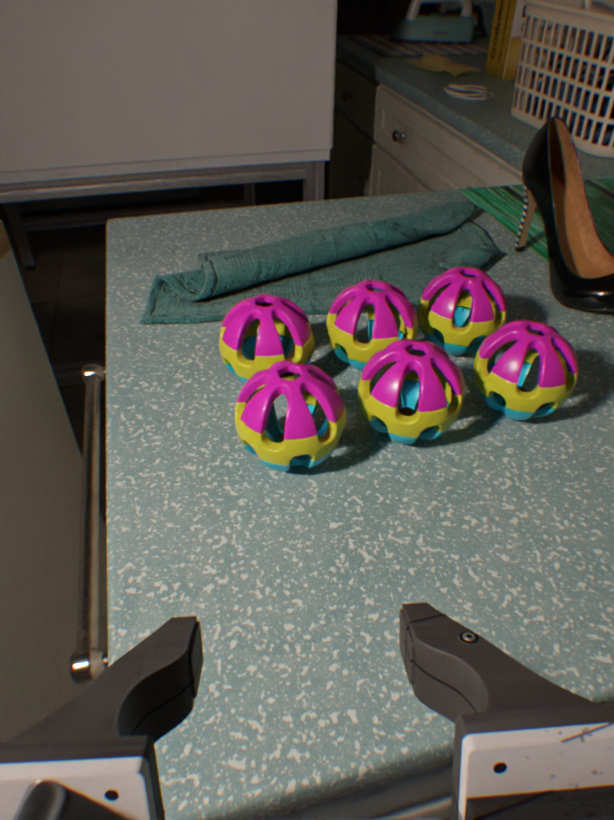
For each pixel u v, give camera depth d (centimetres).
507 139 114.9
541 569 39.5
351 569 39.3
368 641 35.5
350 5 319.0
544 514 43.2
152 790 12.4
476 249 71.4
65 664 98.6
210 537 41.1
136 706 16.0
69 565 98.9
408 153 161.8
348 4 318.5
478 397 53.4
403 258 73.5
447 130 140.7
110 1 114.7
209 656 34.6
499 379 46.9
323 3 124.1
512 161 112.7
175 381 54.4
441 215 80.1
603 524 42.5
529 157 67.1
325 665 34.3
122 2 115.3
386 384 43.8
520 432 49.9
